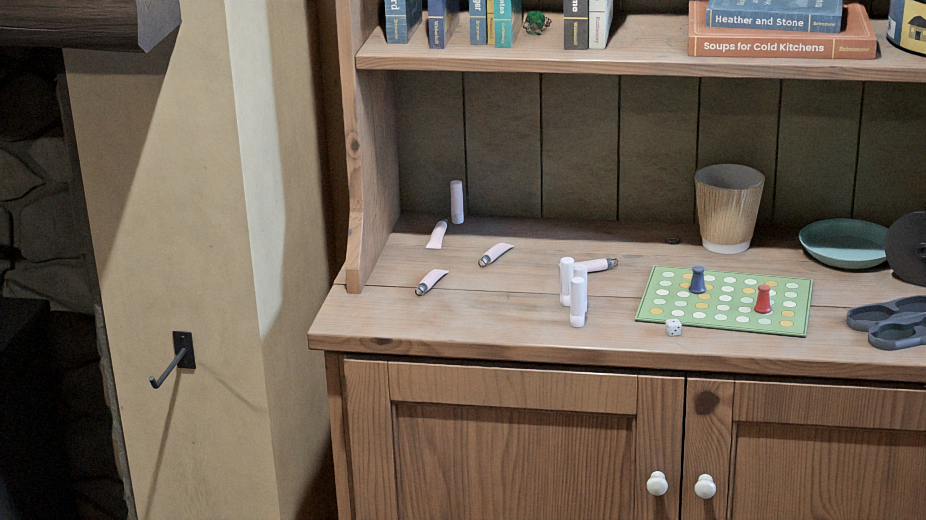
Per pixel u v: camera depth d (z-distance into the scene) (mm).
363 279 2068
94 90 1872
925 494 1918
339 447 2058
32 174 2390
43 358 2397
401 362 1956
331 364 1998
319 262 2295
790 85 2113
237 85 1852
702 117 2157
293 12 2088
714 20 1919
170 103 1862
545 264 2123
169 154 1896
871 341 1870
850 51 1866
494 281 2078
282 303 2099
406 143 2257
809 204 2190
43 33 1693
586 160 2219
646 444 1947
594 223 2249
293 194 2131
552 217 2272
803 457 1924
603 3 1913
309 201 2220
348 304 2028
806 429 1904
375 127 2101
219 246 1945
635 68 1896
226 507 2143
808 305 1968
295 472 2207
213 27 1805
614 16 2081
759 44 1880
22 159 2387
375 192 2120
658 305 1984
